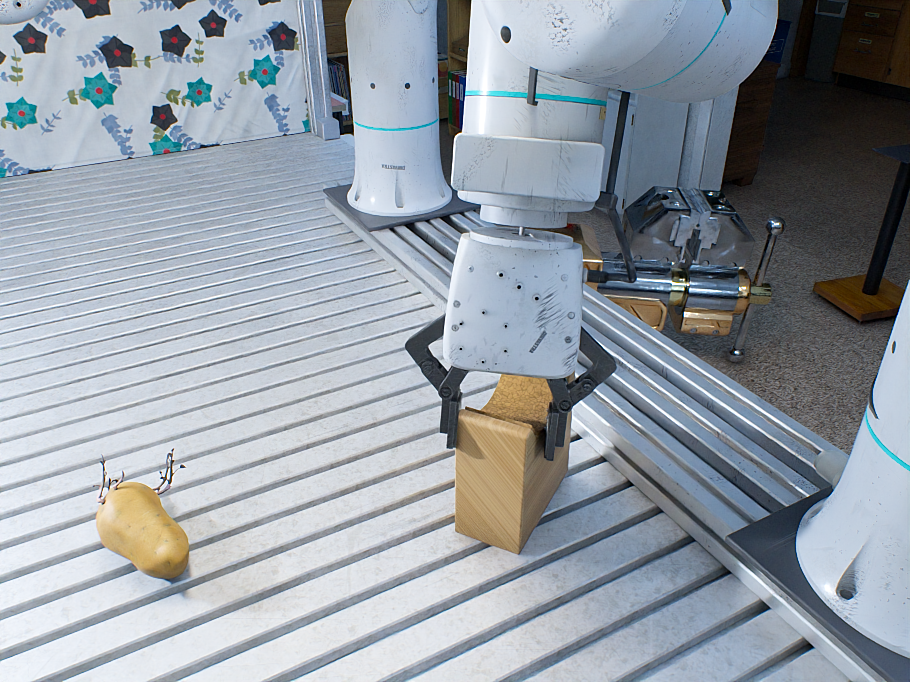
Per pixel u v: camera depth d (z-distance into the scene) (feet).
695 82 1.470
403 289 3.375
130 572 2.062
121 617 1.906
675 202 7.170
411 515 2.194
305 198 4.320
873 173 13.074
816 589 1.760
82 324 3.137
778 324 8.830
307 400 2.674
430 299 3.267
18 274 3.530
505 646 1.823
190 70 4.877
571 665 1.779
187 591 1.972
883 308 8.742
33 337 3.053
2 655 1.838
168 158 4.946
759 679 1.791
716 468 2.266
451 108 14.782
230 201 4.289
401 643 1.833
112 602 1.946
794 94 17.586
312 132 5.394
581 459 2.395
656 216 7.082
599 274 1.850
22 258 3.675
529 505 2.033
